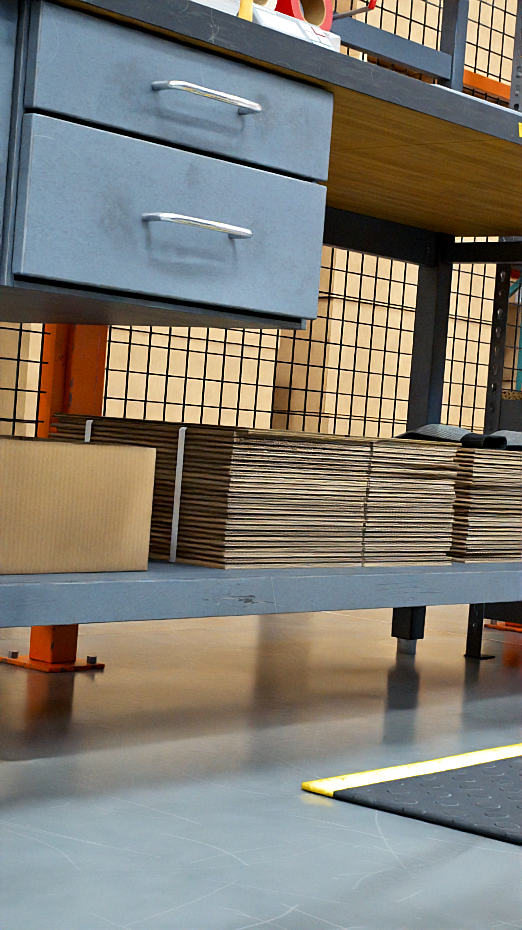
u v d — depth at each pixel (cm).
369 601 241.4
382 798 199.9
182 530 237.3
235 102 187.4
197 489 235.5
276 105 198.3
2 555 199.4
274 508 238.1
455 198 291.7
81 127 175.6
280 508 239.0
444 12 344.9
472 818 192.9
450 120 222.1
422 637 345.4
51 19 171.4
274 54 195.1
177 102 185.9
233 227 188.6
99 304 189.7
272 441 236.5
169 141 185.6
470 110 225.4
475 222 321.4
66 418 255.0
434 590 253.4
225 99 186.1
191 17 184.4
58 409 286.6
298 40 198.1
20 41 171.6
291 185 201.3
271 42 194.6
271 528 237.8
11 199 171.9
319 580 232.5
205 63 188.8
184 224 183.3
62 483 206.2
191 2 184.3
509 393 342.9
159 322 215.9
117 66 178.8
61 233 174.6
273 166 198.7
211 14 186.8
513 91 344.0
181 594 211.8
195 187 189.0
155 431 241.1
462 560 278.1
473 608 346.5
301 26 216.1
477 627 345.7
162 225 185.5
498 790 209.7
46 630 288.6
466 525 278.0
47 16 171.0
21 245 171.1
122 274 181.5
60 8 172.2
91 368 289.6
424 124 225.4
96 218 178.1
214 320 203.0
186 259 188.8
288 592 227.6
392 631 345.0
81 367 287.8
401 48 330.4
